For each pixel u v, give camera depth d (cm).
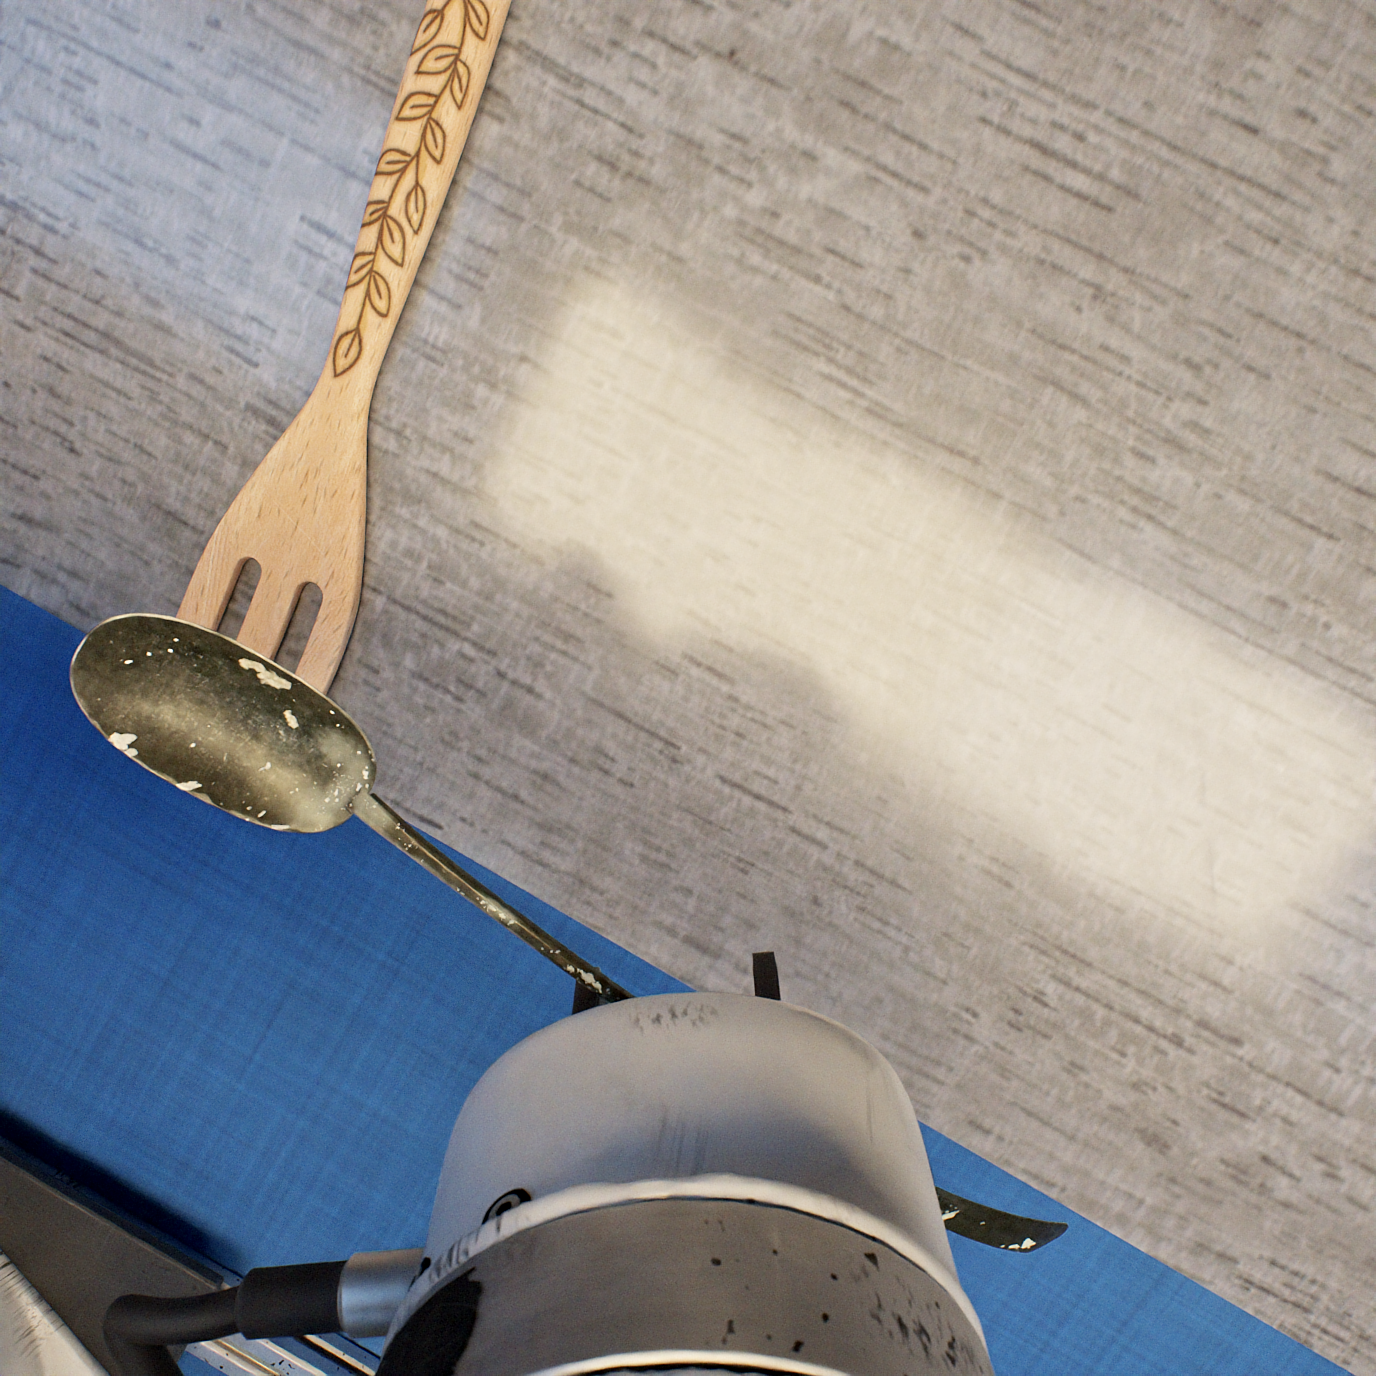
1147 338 36.4
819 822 39.4
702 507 38.3
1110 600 37.6
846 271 37.0
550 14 36.7
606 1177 15.6
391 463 39.0
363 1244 43.0
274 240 38.4
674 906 40.2
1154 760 38.1
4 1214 41.1
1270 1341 40.4
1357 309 35.8
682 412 38.0
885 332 37.1
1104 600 37.6
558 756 39.9
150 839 41.6
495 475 38.8
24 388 39.8
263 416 39.2
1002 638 38.0
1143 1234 40.2
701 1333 12.0
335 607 39.1
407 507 39.2
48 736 41.5
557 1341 12.2
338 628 39.2
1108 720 38.1
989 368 37.0
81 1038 42.9
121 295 39.1
